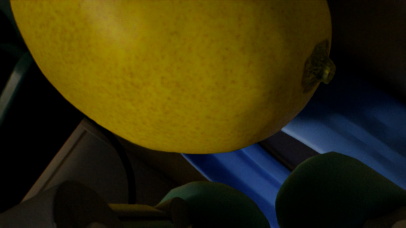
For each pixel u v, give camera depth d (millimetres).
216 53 178
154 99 184
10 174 402
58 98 395
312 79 198
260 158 405
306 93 202
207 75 180
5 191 428
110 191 704
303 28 187
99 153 706
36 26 189
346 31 244
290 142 367
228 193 121
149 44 177
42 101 373
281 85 188
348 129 251
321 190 137
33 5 186
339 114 252
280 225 145
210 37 176
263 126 198
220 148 203
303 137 249
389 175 249
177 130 193
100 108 197
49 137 442
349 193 135
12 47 380
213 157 401
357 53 253
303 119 250
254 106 189
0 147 357
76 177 700
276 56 184
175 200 113
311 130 249
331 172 139
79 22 181
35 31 190
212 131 193
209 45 177
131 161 711
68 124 464
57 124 441
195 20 175
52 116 408
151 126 193
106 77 184
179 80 180
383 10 219
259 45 181
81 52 184
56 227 74
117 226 87
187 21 175
